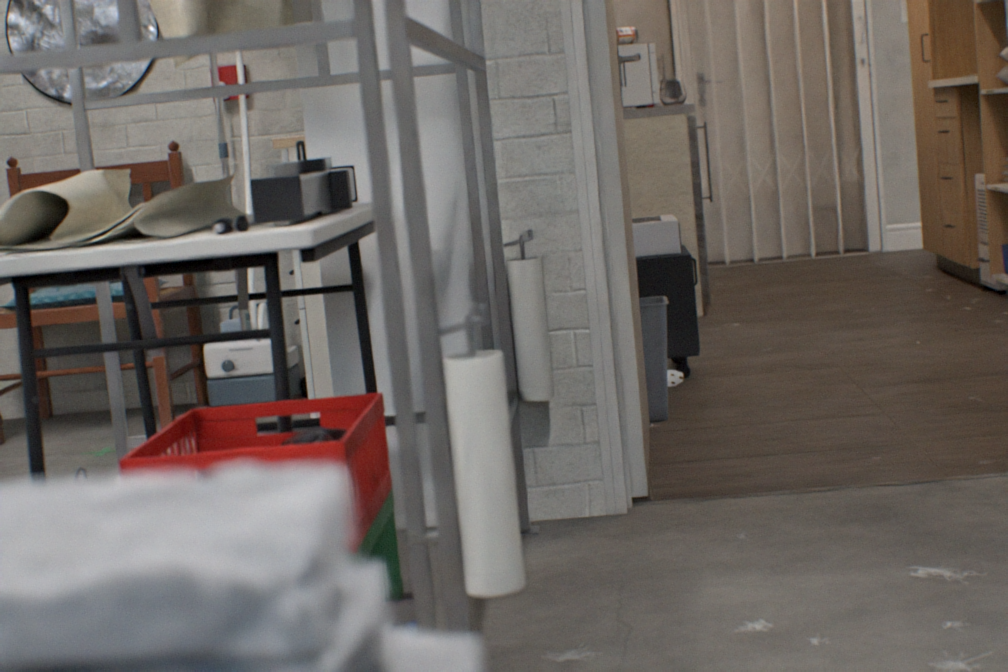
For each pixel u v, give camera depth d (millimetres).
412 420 2090
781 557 3225
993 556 3091
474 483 2070
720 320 6952
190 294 5845
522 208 3635
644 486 3817
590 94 3636
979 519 3364
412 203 2054
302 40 2037
